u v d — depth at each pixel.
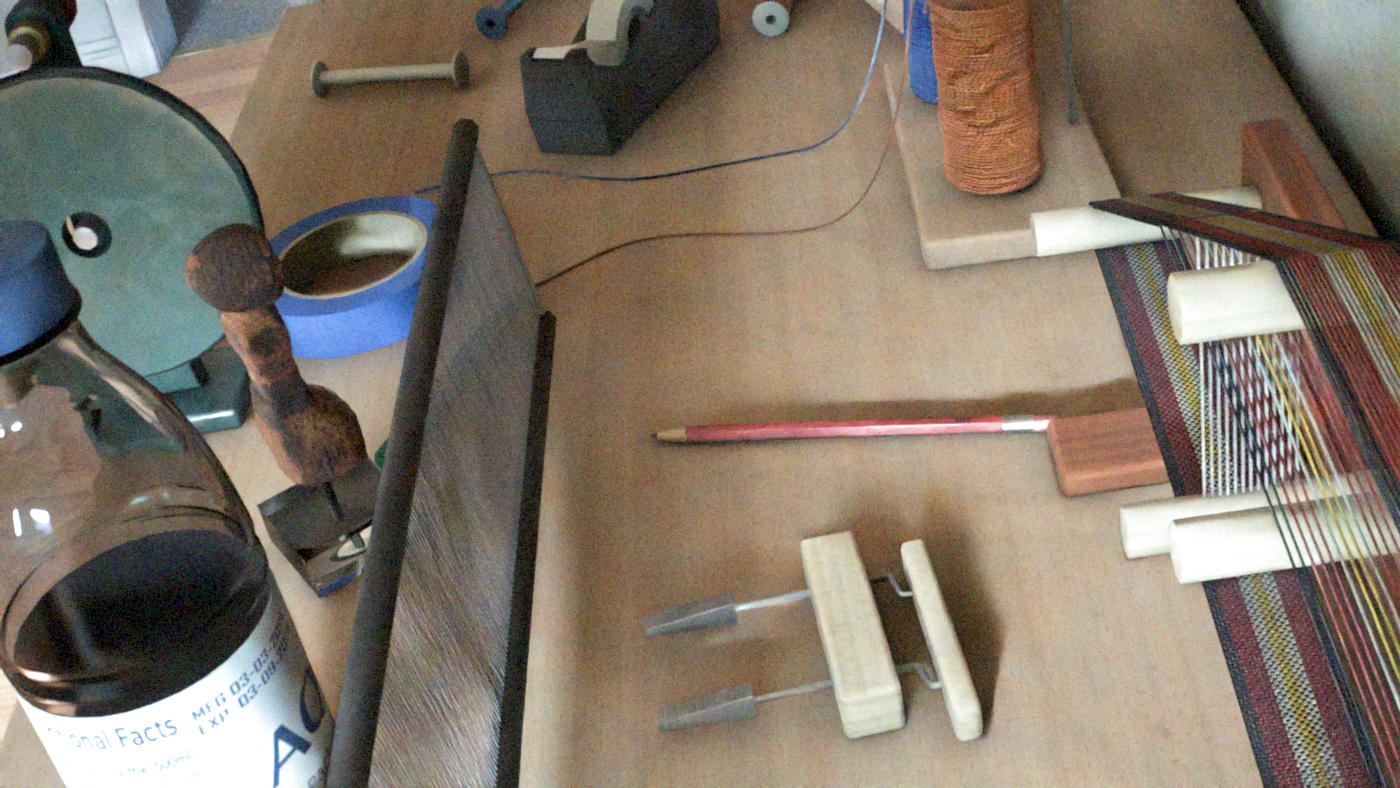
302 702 0.559
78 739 0.518
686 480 0.780
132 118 0.753
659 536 0.754
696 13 1.063
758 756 0.654
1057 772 0.630
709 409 0.816
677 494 0.773
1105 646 0.673
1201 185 0.907
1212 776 0.619
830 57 1.068
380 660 0.525
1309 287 0.436
